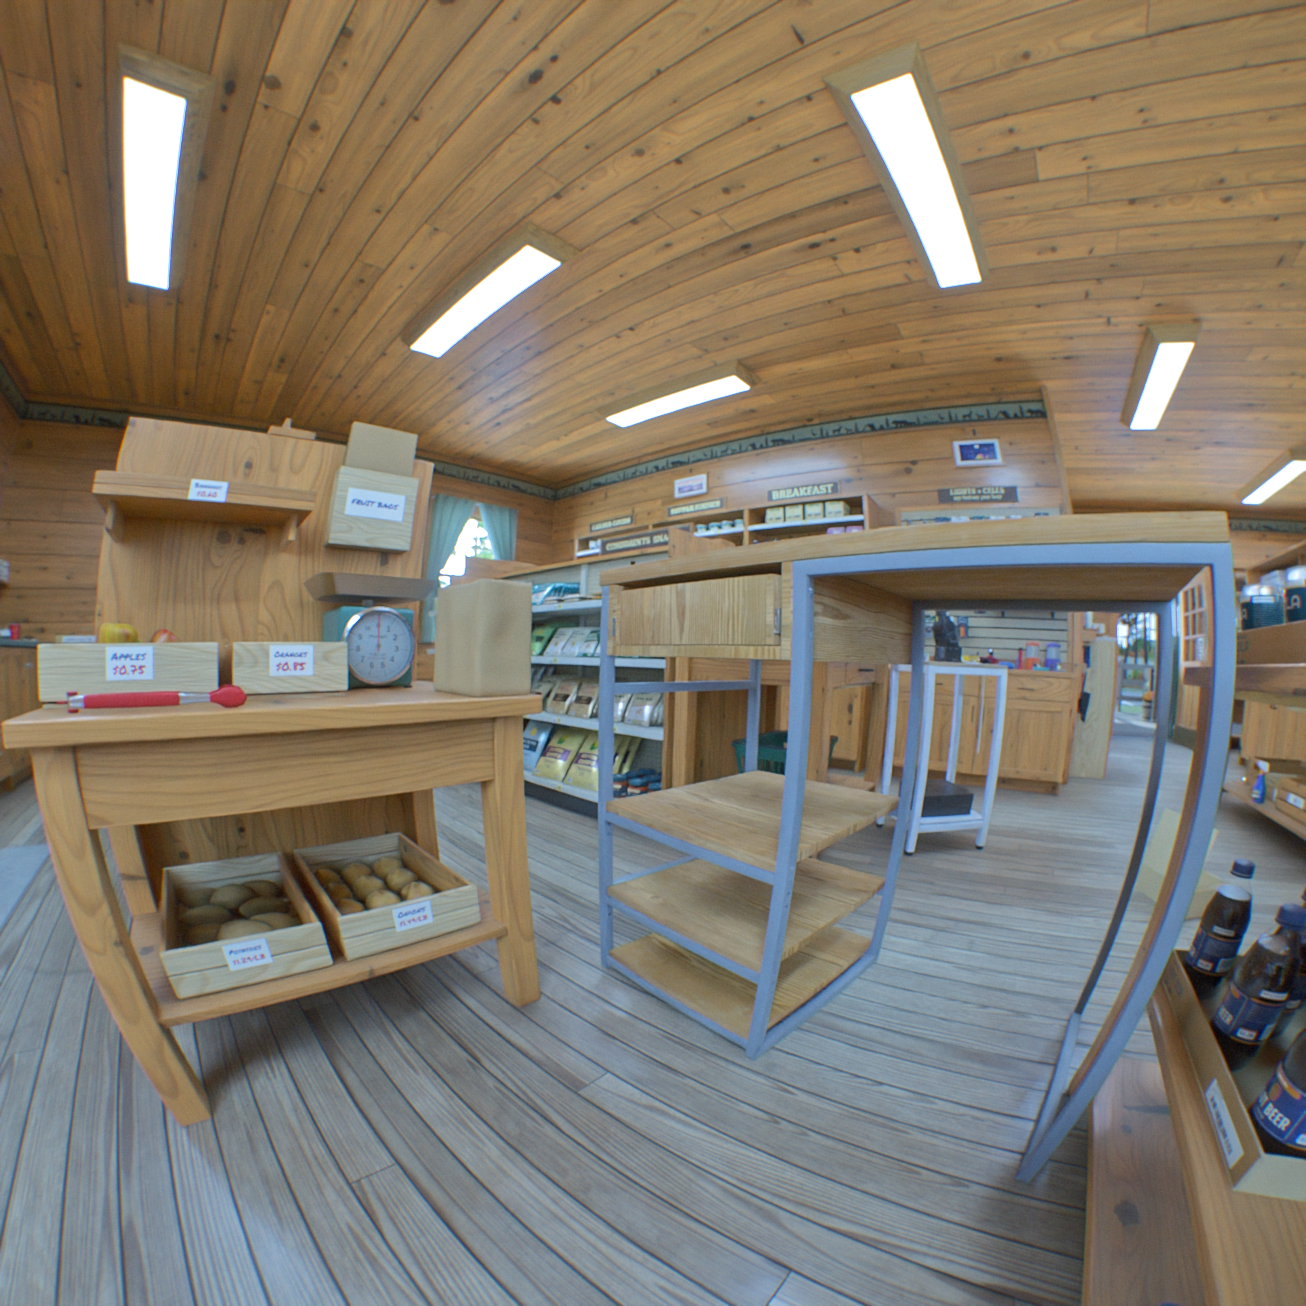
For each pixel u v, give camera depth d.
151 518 0.636
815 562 0.667
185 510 0.644
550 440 4.469
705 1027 0.850
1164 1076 0.250
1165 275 1.039
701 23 0.542
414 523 1.142
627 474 5.049
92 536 2.116
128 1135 0.264
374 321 2.161
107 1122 0.264
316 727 0.582
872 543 0.600
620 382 3.333
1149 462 2.909
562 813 2.341
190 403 2.436
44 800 0.292
